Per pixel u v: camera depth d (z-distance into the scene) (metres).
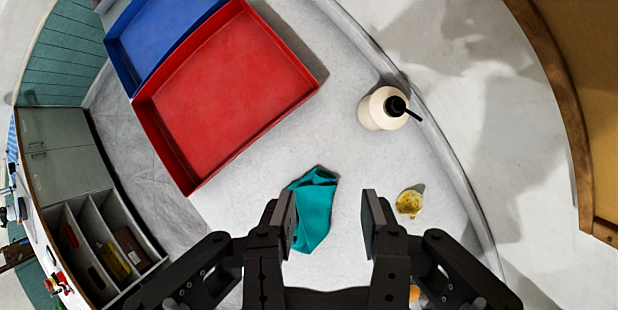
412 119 0.465
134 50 0.508
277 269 0.071
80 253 0.979
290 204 0.125
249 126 0.496
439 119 0.376
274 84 0.482
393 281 0.061
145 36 0.501
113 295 0.976
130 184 1.567
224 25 0.477
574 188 0.106
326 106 0.481
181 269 0.075
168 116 0.514
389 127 0.352
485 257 0.474
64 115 1.211
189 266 0.077
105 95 1.522
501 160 0.244
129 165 1.550
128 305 0.053
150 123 0.498
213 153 0.511
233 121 0.499
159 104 0.514
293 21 0.467
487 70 0.178
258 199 0.515
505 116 0.190
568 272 0.124
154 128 0.502
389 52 0.377
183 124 0.512
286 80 0.479
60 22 0.684
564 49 0.062
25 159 0.704
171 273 0.072
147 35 0.500
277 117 0.489
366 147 0.481
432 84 0.318
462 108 0.278
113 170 1.579
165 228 1.567
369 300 0.056
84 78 1.265
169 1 0.484
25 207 0.666
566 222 0.128
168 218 1.553
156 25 0.494
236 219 0.526
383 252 0.081
